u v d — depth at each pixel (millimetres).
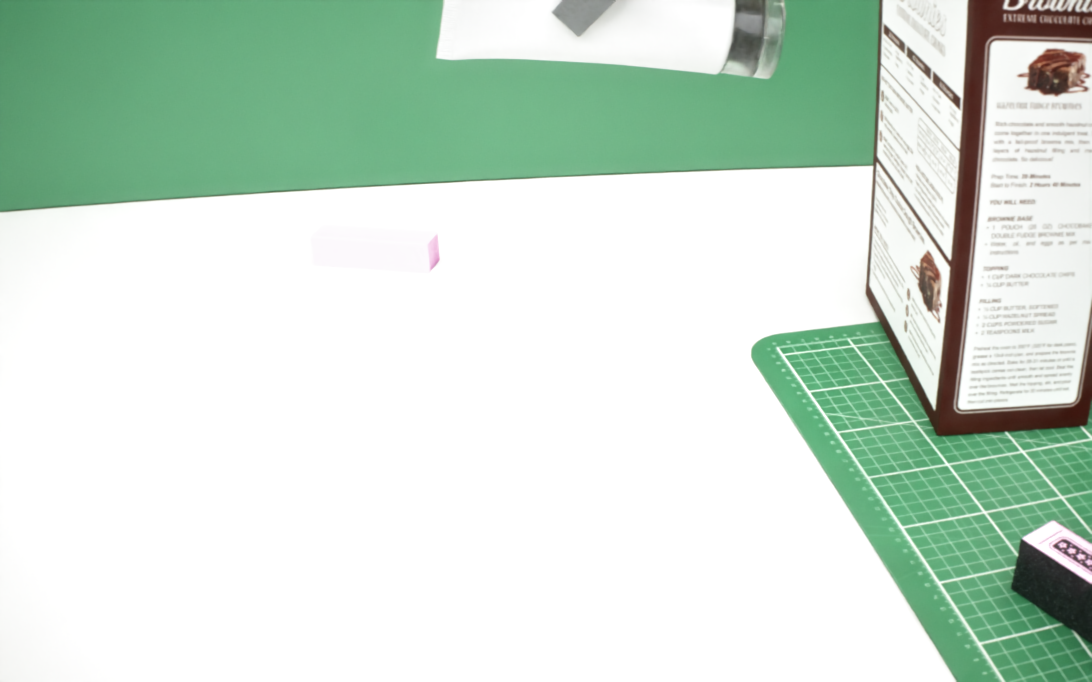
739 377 829
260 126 1141
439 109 1138
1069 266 699
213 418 811
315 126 1143
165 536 697
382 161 1158
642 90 1134
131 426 805
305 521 707
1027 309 711
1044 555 588
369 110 1137
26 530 704
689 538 678
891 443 744
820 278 955
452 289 966
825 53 1121
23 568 671
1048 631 583
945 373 729
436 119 1142
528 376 843
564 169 1165
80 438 794
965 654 575
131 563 675
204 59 1113
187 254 1050
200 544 690
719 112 1144
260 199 1154
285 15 1098
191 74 1118
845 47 1118
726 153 1160
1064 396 736
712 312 913
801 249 1004
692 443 761
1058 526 606
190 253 1052
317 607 639
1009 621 593
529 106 1139
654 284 958
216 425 803
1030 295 707
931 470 716
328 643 614
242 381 853
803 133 1153
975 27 640
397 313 934
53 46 1102
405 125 1144
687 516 696
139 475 754
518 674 589
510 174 1166
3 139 1138
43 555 682
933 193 736
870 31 1112
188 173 1158
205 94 1127
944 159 710
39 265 1047
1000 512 674
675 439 766
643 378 834
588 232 1051
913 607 610
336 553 680
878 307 884
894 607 615
